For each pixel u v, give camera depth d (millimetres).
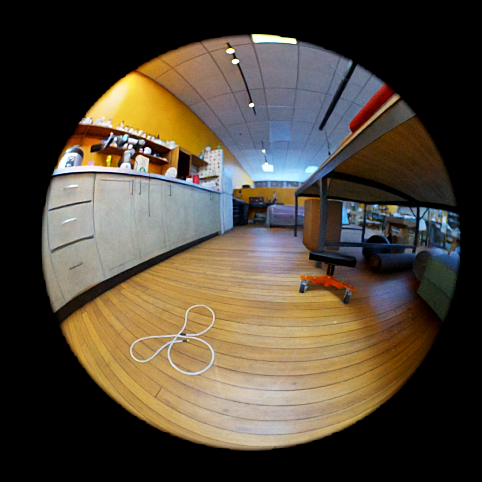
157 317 458
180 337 382
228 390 194
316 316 503
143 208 860
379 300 468
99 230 447
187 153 1625
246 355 338
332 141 2729
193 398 139
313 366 257
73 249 218
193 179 1771
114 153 603
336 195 1947
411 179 321
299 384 200
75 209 211
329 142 2846
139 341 285
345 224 5527
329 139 2669
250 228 3664
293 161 5132
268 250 1584
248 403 150
